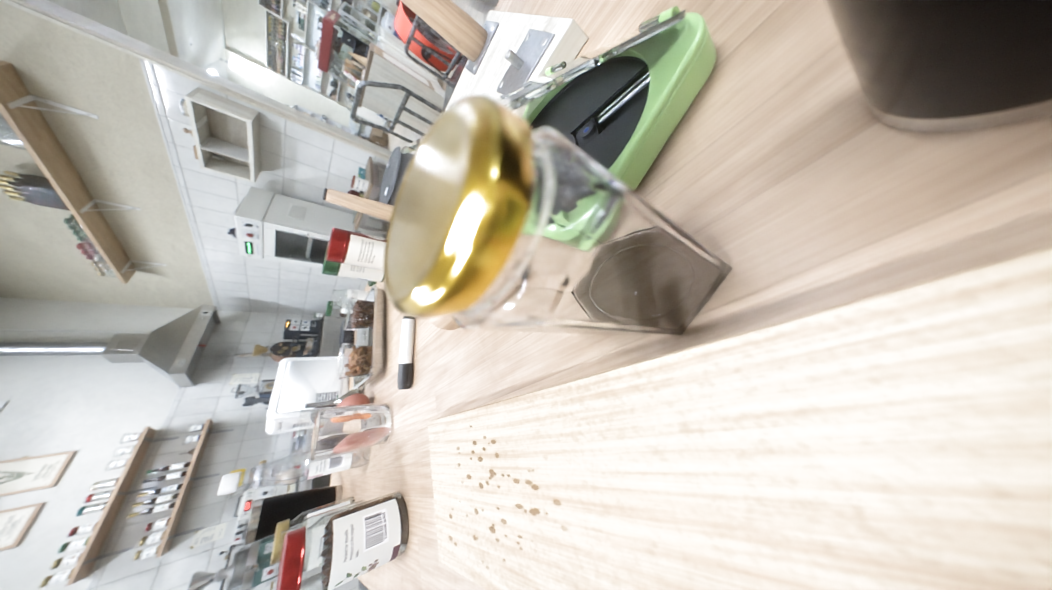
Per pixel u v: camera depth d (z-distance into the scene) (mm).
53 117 1450
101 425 2208
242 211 1777
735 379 82
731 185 108
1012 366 51
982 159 67
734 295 101
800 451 70
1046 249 50
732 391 82
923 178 73
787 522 70
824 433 67
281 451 2691
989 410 52
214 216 2155
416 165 68
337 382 731
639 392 104
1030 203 61
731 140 110
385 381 462
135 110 1500
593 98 152
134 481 2120
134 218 2023
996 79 51
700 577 82
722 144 112
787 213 93
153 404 2435
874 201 79
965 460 53
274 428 645
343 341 776
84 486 1991
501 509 155
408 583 276
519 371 191
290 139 1800
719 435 83
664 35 115
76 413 2180
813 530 66
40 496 1876
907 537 56
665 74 112
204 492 2269
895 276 74
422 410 317
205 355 2858
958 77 53
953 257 68
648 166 131
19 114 1329
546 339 175
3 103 1258
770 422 75
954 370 55
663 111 116
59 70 1312
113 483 1953
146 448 2233
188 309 3041
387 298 547
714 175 113
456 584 211
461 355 263
